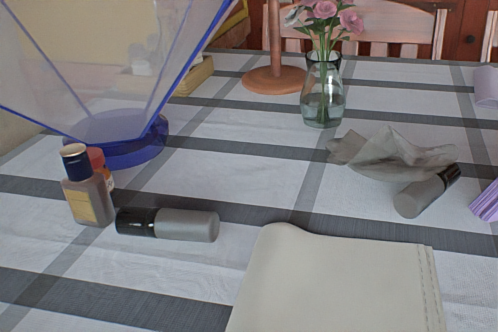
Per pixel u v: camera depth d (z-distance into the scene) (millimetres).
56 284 438
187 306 412
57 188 587
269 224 492
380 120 754
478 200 519
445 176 544
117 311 408
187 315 403
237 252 475
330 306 407
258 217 528
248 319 373
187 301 418
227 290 429
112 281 441
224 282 438
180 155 659
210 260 465
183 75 524
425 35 1066
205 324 394
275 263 432
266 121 757
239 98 847
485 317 398
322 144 683
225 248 481
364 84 902
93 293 427
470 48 1762
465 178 595
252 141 695
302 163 634
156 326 393
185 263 462
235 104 822
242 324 370
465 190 571
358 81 917
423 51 1808
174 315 404
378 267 448
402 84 900
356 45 1108
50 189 585
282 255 443
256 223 518
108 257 471
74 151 465
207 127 739
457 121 747
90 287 434
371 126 735
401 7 1059
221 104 822
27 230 512
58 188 587
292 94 860
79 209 497
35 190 583
